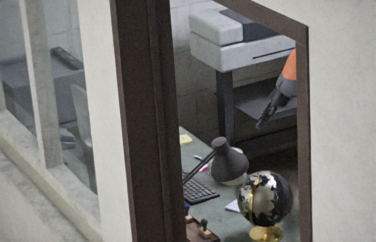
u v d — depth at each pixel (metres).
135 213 3.116
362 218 2.044
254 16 2.213
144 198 3.114
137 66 2.959
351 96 1.977
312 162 2.159
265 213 3.776
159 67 2.984
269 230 3.933
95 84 3.162
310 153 2.154
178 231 3.211
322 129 2.094
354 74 1.951
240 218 4.058
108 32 2.971
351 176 2.042
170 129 3.078
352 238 2.093
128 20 2.899
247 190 3.799
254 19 2.216
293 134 5.938
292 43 5.550
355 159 2.016
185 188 4.258
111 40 2.965
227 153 3.647
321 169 2.134
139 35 2.930
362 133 1.974
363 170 2.001
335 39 1.978
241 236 3.934
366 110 1.944
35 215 4.085
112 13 2.895
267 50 5.490
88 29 3.104
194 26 5.549
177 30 5.726
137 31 2.923
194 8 5.732
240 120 6.117
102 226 3.416
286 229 3.961
